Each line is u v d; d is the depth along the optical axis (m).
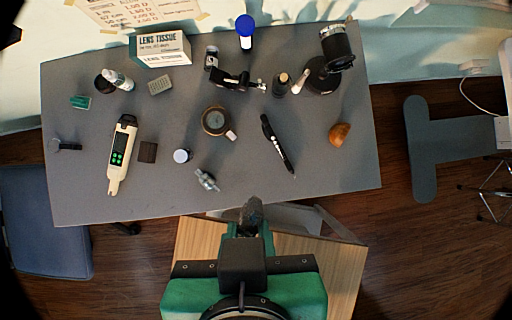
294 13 0.509
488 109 1.415
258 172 0.545
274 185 0.546
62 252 0.847
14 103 0.750
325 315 0.155
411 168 1.275
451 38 0.717
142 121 0.533
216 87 0.541
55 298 1.279
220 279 0.151
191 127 0.538
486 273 1.410
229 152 0.542
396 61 0.931
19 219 0.831
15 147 1.275
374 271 1.371
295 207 1.217
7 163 1.271
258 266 0.152
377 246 1.373
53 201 0.521
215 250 0.713
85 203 0.525
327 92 0.543
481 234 1.408
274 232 0.721
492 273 1.413
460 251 1.400
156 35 0.467
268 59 0.547
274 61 0.548
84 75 0.527
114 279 1.301
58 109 0.523
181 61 0.518
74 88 0.526
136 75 0.533
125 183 0.530
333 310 0.728
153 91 0.534
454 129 1.289
